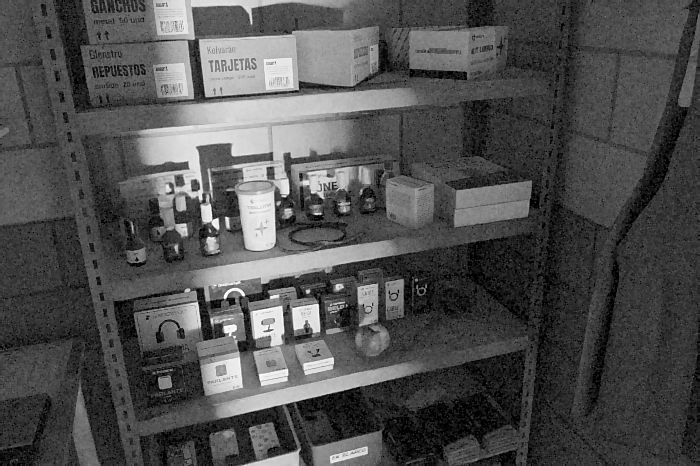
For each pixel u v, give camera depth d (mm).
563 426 1690
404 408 1973
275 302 1674
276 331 1674
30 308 1645
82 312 1695
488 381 2083
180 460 1696
